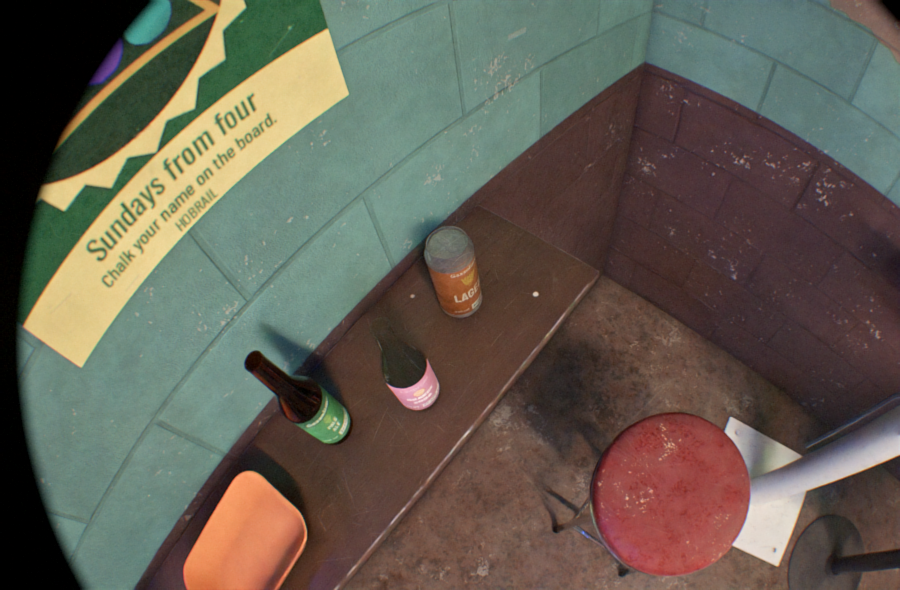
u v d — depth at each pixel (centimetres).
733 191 115.6
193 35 22.4
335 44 35.8
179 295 37.1
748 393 166.3
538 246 73.8
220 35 24.6
